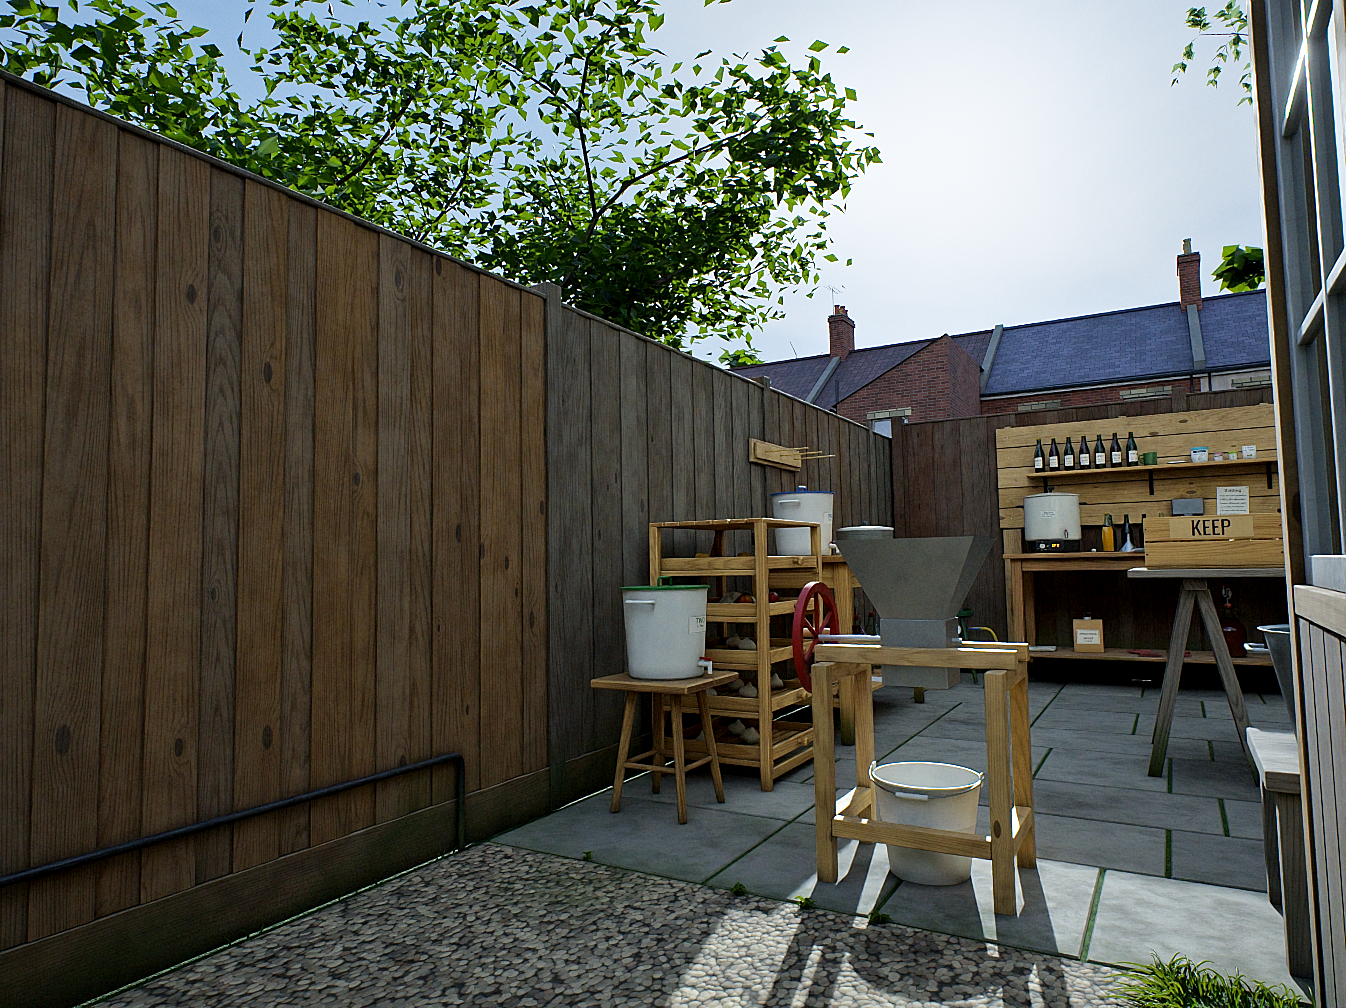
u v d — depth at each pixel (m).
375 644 2.297
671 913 2.025
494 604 2.697
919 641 2.223
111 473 1.746
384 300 2.378
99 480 1.720
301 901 2.059
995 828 1.992
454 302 2.614
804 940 1.868
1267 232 1.342
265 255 2.067
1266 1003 1.575
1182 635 3.178
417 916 2.035
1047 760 3.462
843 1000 1.610
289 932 1.958
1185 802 2.842
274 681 2.029
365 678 2.263
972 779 2.296
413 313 2.476
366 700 2.262
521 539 2.834
